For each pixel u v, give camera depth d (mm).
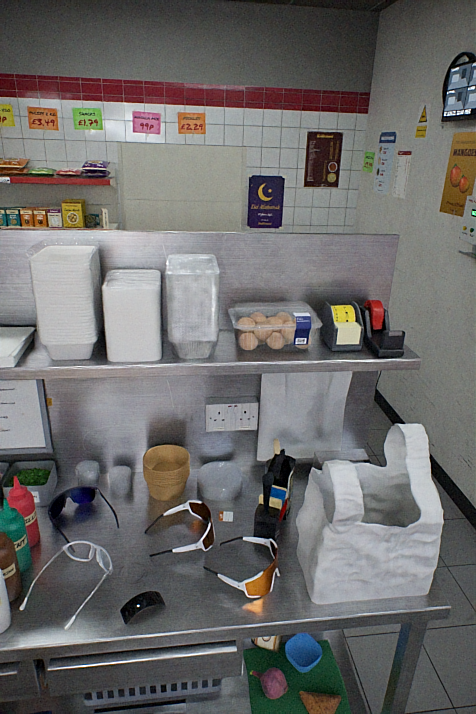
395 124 3368
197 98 3648
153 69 3538
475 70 2351
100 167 3458
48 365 1052
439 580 2223
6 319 1214
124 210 3853
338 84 3734
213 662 1052
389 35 3434
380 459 3080
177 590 1064
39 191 3736
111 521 1251
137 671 1033
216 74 3602
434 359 2917
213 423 1362
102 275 1202
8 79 3448
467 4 2522
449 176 2717
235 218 4004
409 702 1726
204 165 3814
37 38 3376
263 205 4017
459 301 2646
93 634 963
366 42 3646
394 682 1193
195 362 1092
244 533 1227
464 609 2086
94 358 1094
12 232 1136
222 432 1425
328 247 1248
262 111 3739
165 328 1277
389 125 3462
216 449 1446
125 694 1354
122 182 3771
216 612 1017
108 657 974
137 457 1421
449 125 2709
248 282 1257
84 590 1056
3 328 1172
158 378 1331
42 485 1265
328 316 1195
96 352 1126
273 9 3488
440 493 2791
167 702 1361
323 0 3355
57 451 1379
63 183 3426
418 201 3071
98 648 963
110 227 3685
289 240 1228
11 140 3599
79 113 3586
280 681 1369
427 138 2947
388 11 3442
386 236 1256
